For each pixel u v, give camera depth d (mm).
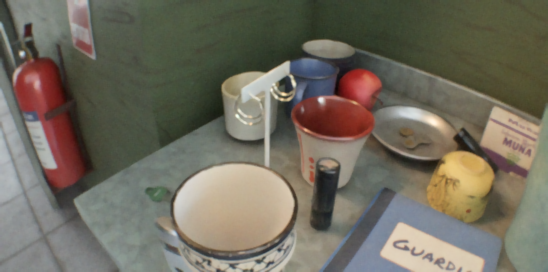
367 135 357
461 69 550
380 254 311
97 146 826
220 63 553
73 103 811
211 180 249
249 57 604
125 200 375
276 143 487
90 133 830
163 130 509
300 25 686
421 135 505
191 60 501
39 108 731
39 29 932
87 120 799
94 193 379
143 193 388
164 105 492
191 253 195
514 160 425
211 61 535
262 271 203
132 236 331
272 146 480
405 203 371
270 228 267
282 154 466
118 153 700
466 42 522
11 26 1513
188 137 490
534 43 435
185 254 207
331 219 354
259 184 255
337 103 419
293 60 540
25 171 1489
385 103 602
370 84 532
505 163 437
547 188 244
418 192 410
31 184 1413
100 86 611
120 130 623
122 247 317
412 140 492
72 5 565
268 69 661
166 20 435
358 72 546
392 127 528
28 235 1145
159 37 437
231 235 281
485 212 377
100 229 333
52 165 830
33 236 1146
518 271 292
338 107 419
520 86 483
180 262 278
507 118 438
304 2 665
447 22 529
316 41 636
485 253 304
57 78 766
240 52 580
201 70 526
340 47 637
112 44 492
